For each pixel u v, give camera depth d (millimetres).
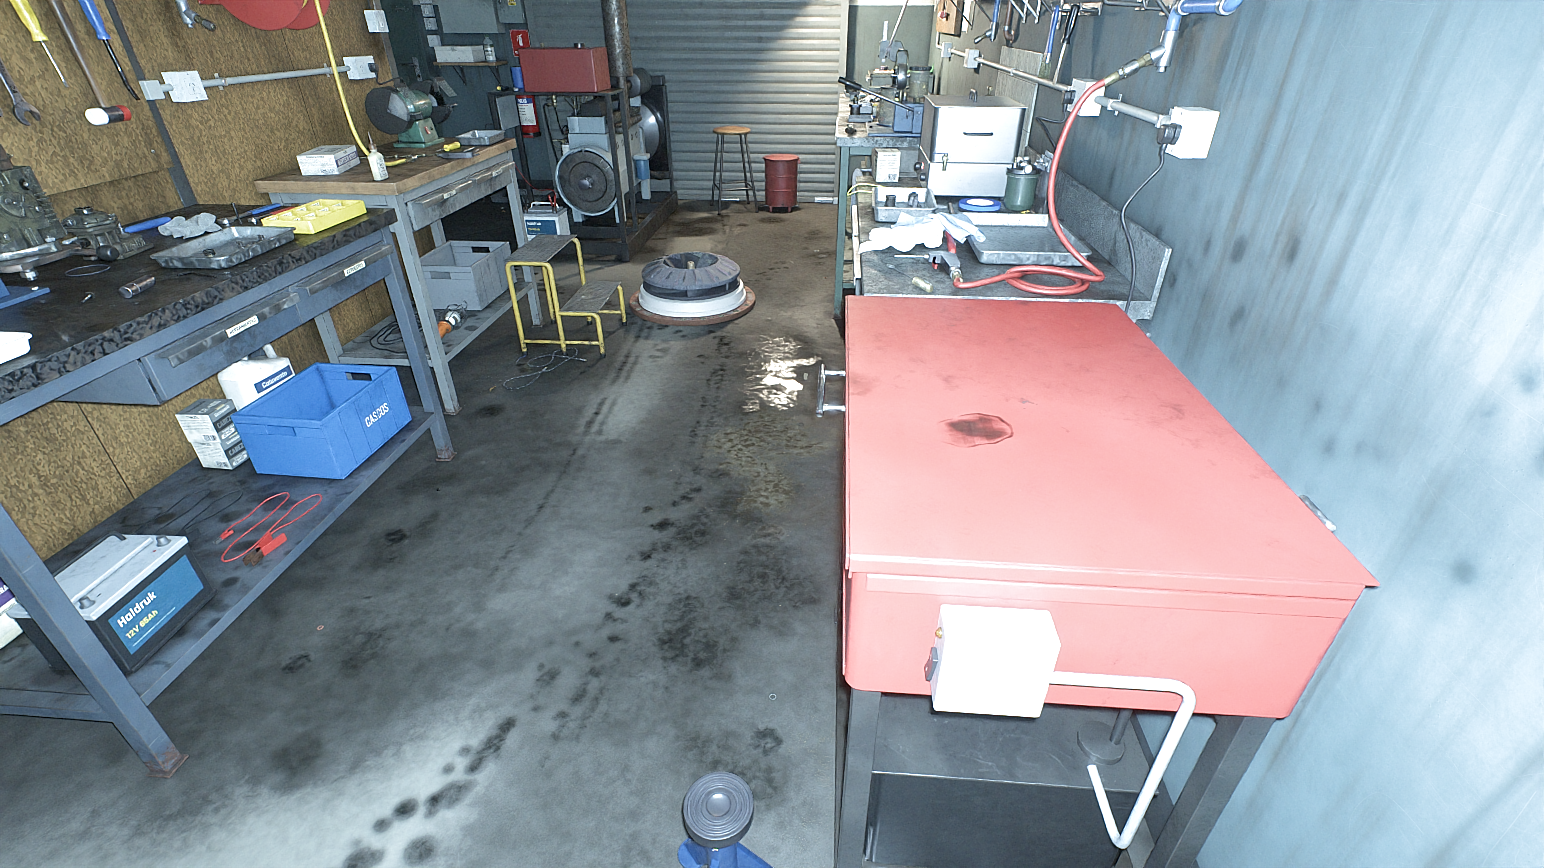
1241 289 1142
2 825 1381
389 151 2861
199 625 1568
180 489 2017
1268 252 1075
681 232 5153
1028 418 1002
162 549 1531
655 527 2187
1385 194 850
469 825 1382
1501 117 705
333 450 2014
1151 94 1504
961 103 2129
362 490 2051
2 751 1519
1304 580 715
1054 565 734
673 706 1621
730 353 3312
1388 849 805
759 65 5505
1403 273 819
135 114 1917
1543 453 650
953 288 1496
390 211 2091
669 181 6007
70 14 1746
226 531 1845
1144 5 1439
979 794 1085
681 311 3632
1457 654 729
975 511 814
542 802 1423
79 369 1264
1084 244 1662
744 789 1133
